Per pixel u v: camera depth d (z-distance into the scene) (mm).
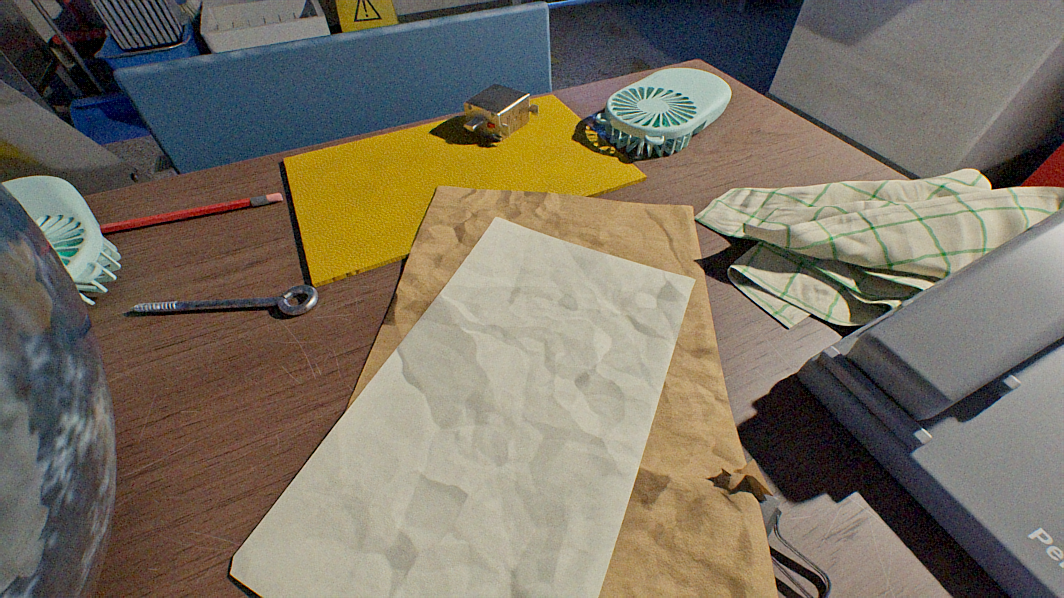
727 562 188
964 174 344
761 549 189
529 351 276
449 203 367
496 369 267
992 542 192
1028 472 200
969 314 209
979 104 1200
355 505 218
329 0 2309
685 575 186
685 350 277
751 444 239
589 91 511
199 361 275
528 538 205
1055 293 201
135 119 1991
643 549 196
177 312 301
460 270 320
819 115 1608
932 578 198
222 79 424
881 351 216
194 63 410
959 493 202
